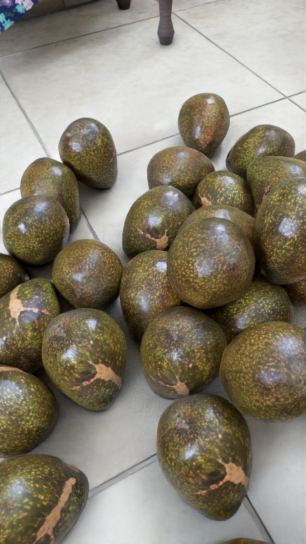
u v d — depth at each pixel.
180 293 0.344
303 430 0.368
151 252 0.407
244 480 0.297
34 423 0.325
